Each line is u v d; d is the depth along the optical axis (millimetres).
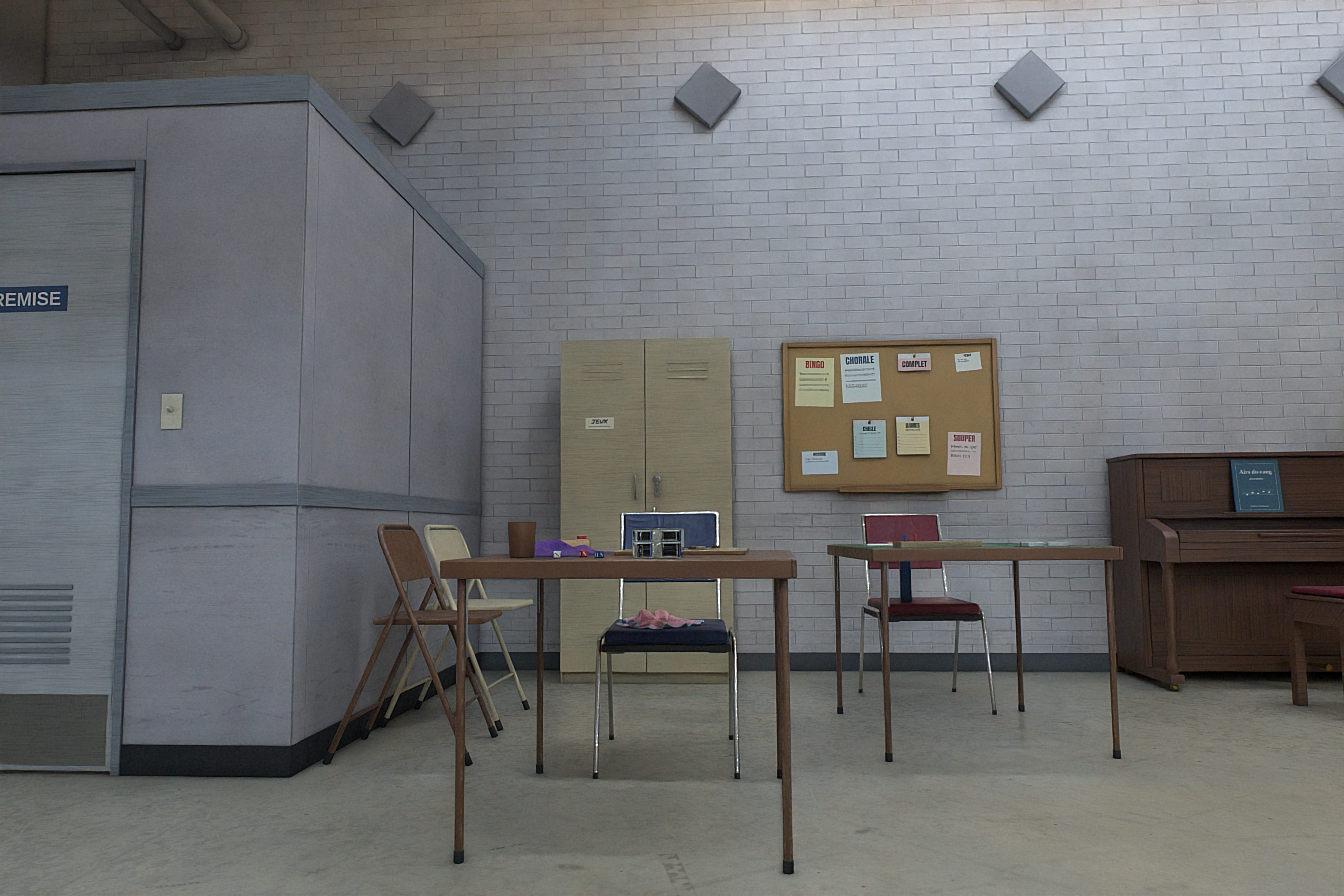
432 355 4319
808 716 3732
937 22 5176
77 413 3015
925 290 5055
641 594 4575
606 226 5213
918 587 4926
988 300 5027
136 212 3046
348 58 5407
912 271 5069
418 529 4093
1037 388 4969
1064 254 5018
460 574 2144
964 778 2794
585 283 5194
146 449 2988
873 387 5019
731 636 2992
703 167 5201
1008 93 5044
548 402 5152
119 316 3033
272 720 2885
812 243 5121
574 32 5322
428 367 4259
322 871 2069
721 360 4644
